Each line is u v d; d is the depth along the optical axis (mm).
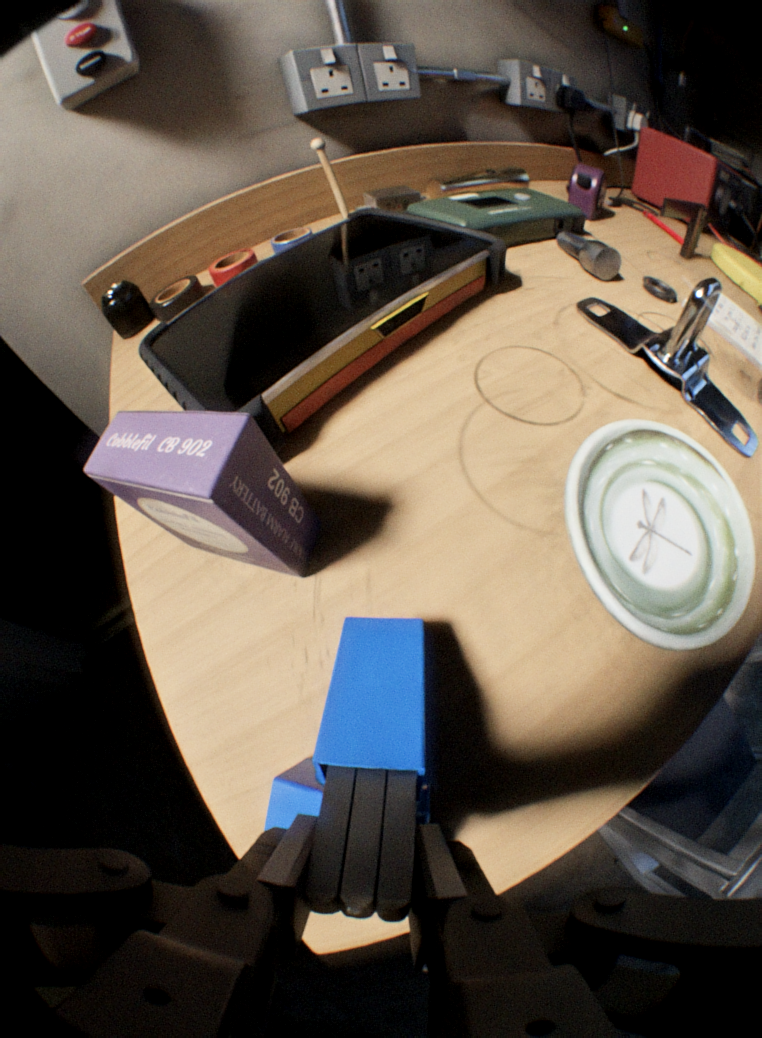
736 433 137
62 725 842
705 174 183
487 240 181
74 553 713
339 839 51
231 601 138
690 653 100
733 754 389
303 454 164
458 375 173
